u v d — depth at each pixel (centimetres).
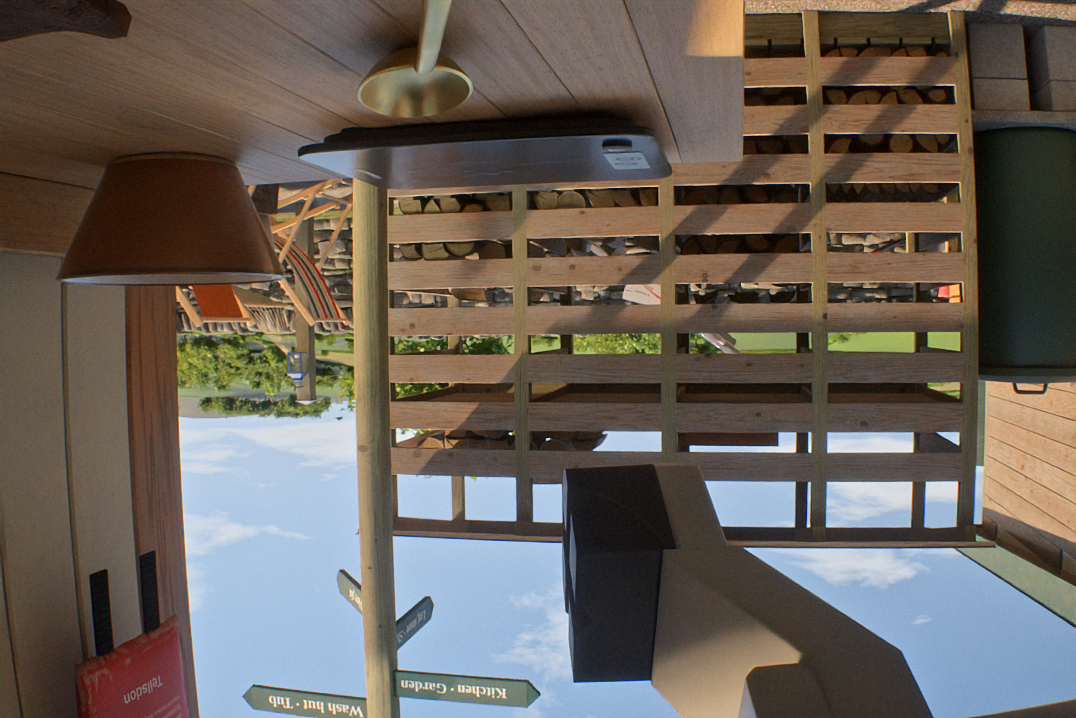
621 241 350.0
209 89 45.6
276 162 67.6
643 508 9.3
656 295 603.2
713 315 302.0
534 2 34.6
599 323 309.2
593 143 54.0
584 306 310.0
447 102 44.2
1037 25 290.0
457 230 317.5
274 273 64.5
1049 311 288.7
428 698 277.7
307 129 56.6
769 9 293.3
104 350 79.3
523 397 315.0
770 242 345.3
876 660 7.2
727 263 300.5
